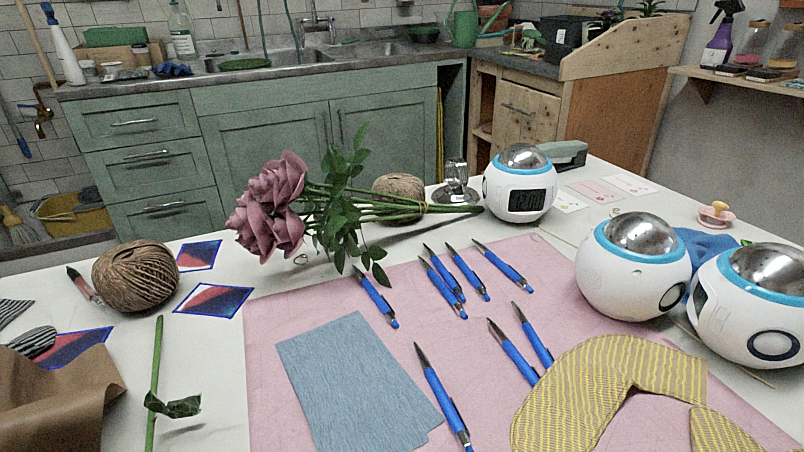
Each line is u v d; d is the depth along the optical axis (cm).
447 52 208.6
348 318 50.6
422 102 217.2
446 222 69.9
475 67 213.6
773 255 39.4
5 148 209.2
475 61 212.4
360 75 197.6
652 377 41.9
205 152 186.6
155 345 46.2
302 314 51.8
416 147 228.0
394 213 67.8
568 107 167.1
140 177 181.7
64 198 216.8
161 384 43.4
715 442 34.8
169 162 183.4
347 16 242.7
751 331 39.1
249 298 54.7
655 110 187.5
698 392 40.2
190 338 48.9
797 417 38.1
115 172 177.1
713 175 177.6
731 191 172.5
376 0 244.8
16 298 56.2
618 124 182.5
